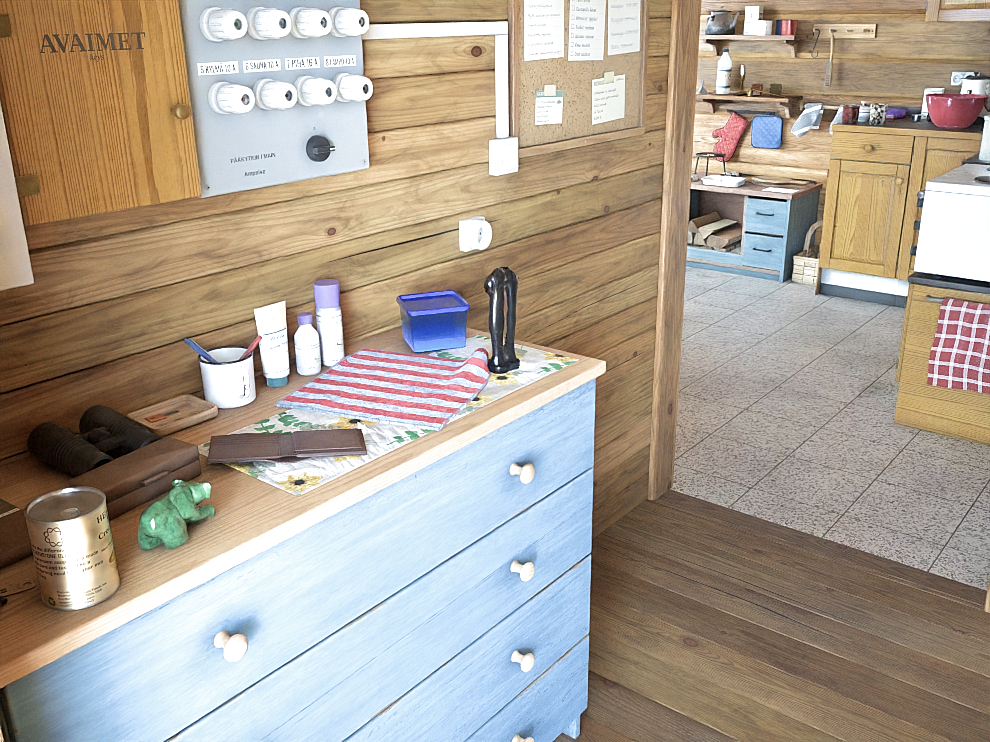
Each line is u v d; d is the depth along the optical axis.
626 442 2.876
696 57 2.678
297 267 1.732
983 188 3.193
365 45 1.748
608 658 2.318
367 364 1.745
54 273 1.379
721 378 4.075
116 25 1.286
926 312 3.419
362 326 1.894
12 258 1.185
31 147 1.232
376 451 1.405
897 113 5.060
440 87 1.925
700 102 5.967
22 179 1.230
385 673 1.457
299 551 1.258
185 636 1.138
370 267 1.877
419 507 1.437
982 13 4.592
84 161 1.291
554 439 1.699
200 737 1.190
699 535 2.857
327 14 1.534
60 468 1.334
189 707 1.166
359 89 1.619
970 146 4.531
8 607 1.044
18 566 1.122
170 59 1.358
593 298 2.555
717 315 4.918
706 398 3.866
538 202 2.269
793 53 5.491
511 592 1.693
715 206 6.081
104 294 1.447
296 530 1.228
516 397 1.599
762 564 2.704
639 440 2.941
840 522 2.920
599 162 2.439
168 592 1.089
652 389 2.937
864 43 5.270
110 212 1.427
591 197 2.444
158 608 1.098
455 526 1.519
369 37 1.727
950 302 3.319
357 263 1.847
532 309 2.342
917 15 5.072
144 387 1.535
